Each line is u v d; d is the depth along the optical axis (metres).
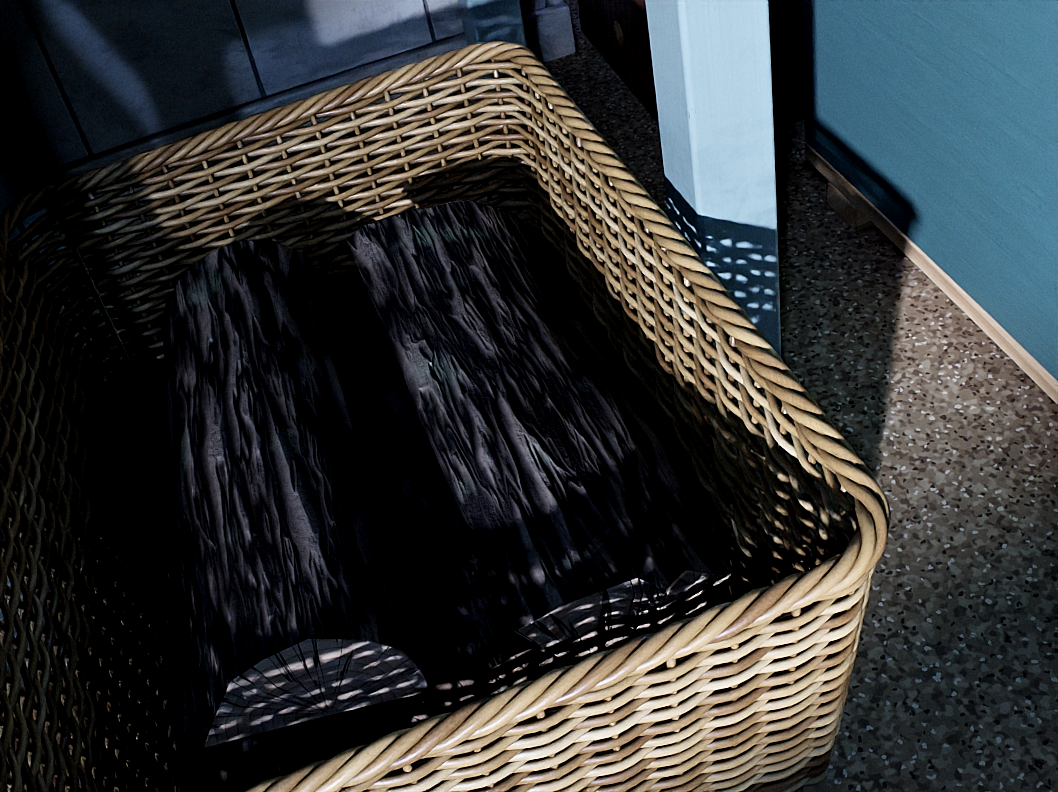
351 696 0.459
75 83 0.896
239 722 0.447
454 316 0.571
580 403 0.521
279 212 0.705
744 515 0.517
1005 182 0.579
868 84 0.681
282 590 0.455
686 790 0.445
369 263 0.616
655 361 0.589
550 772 0.398
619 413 0.520
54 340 0.653
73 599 0.535
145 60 0.903
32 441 0.552
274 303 0.601
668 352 0.562
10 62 0.870
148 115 0.931
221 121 0.953
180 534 0.521
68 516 0.559
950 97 0.601
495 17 0.912
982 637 0.534
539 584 0.445
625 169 0.564
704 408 0.530
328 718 0.495
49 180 0.935
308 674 0.440
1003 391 0.643
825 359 0.687
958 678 0.521
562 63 1.009
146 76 0.911
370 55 0.961
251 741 0.461
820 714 0.443
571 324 0.584
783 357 0.695
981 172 0.597
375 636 0.441
